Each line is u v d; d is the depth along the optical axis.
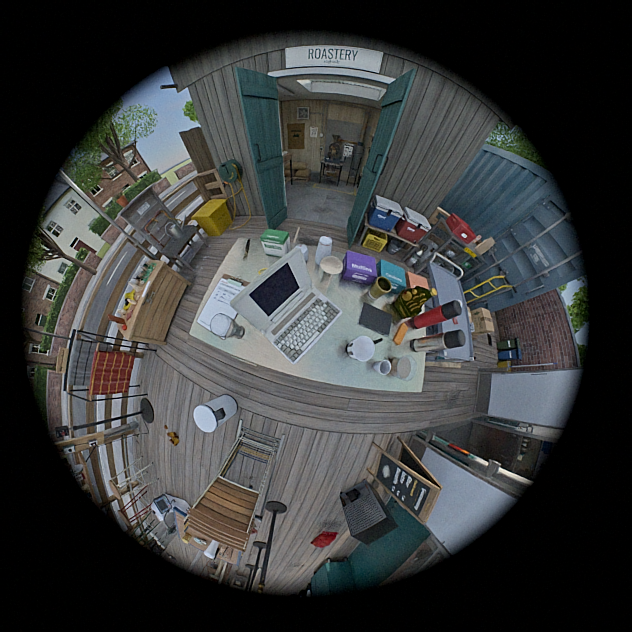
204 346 1.321
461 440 0.779
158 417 0.917
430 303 1.015
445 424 0.949
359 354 0.494
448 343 0.325
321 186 2.661
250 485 0.750
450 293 0.663
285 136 1.832
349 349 0.451
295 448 0.989
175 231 1.182
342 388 1.226
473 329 0.865
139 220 0.717
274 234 0.566
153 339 1.075
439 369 1.245
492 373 0.857
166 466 0.628
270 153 0.866
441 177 0.639
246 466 0.861
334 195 2.468
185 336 1.345
